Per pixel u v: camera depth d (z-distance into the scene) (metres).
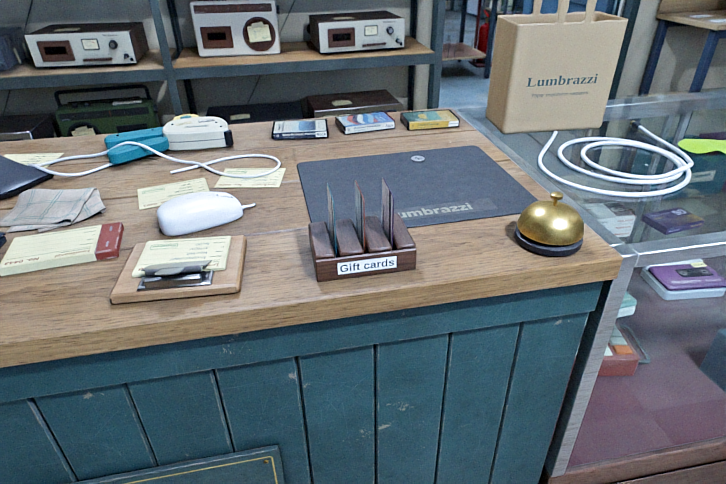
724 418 0.978
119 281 0.561
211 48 2.003
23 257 0.610
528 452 0.848
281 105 2.311
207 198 0.684
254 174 0.832
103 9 2.077
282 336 0.590
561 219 0.601
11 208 0.746
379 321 0.609
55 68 1.889
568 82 0.940
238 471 0.703
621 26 0.895
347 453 0.750
